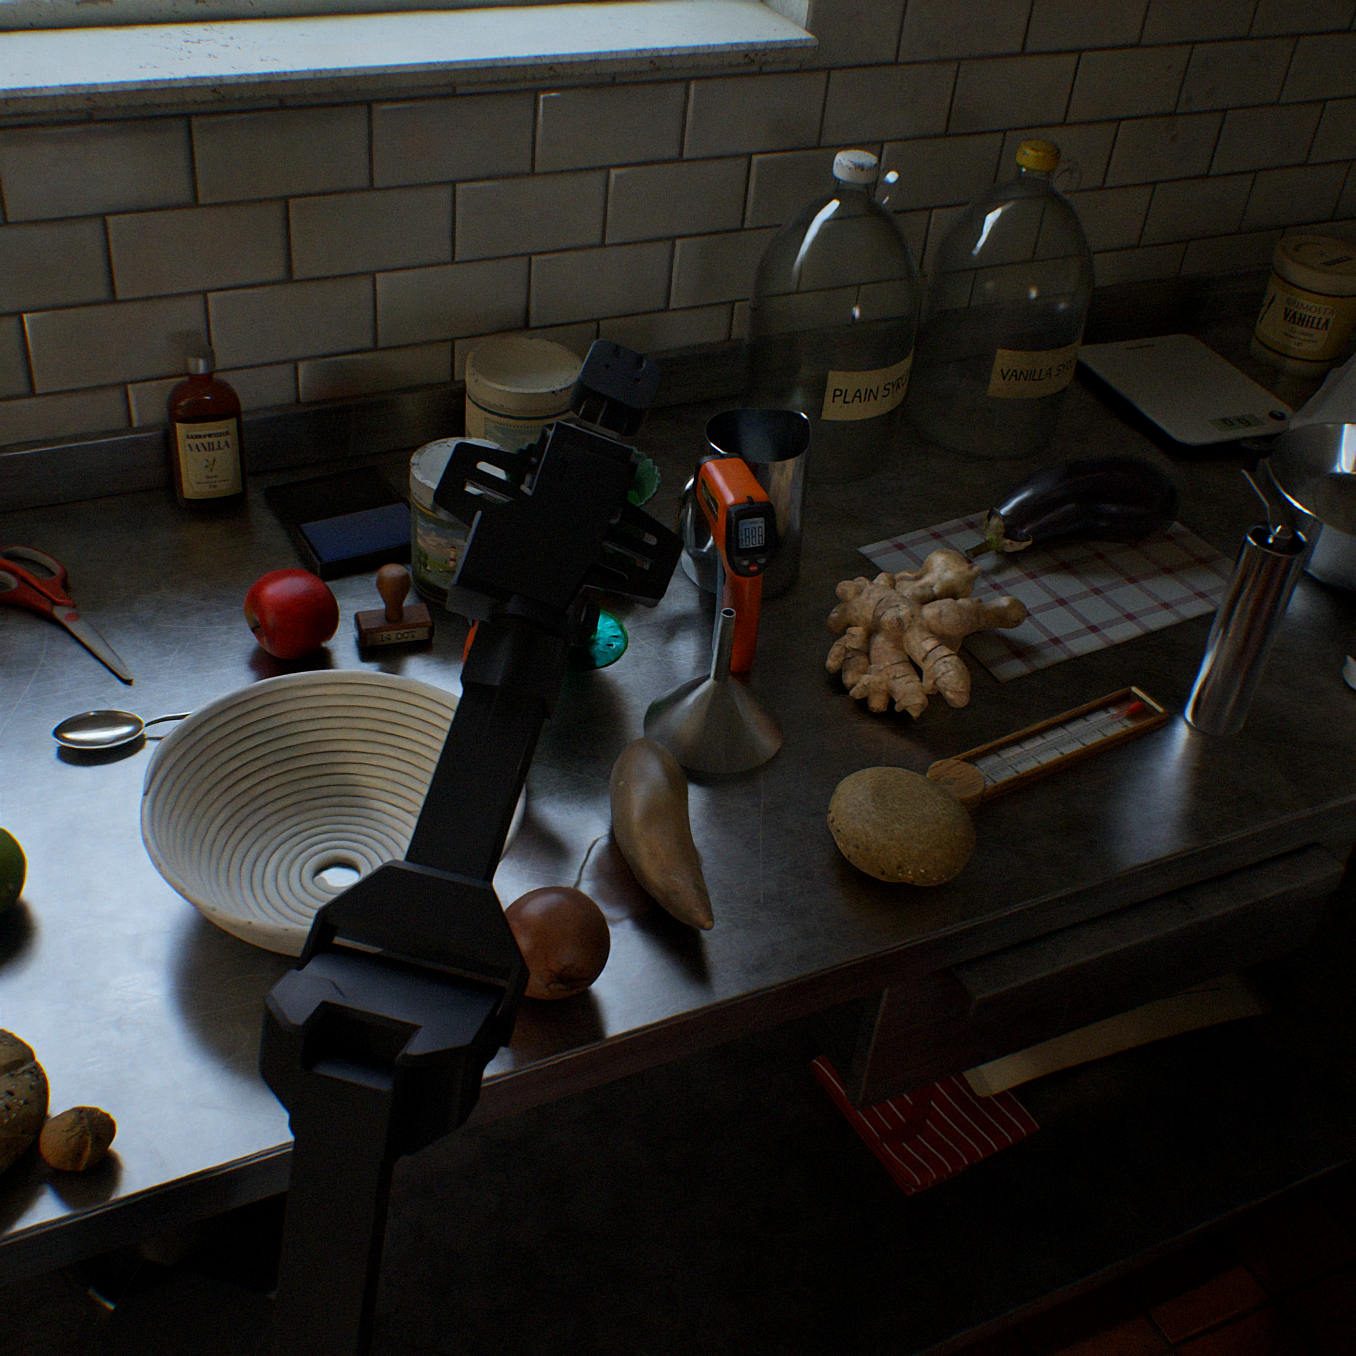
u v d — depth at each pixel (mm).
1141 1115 1906
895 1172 1805
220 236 1396
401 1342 1037
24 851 1123
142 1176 933
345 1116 694
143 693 1265
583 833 1187
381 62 1350
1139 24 1704
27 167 1294
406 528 1453
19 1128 913
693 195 1583
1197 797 1281
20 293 1349
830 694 1342
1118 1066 1961
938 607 1329
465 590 824
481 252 1516
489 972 767
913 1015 1206
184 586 1379
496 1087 1017
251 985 1049
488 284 1538
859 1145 1838
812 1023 1296
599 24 1484
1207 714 1335
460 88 1415
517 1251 1695
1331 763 1330
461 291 1530
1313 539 1469
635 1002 1067
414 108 1407
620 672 1340
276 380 1499
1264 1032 2024
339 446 1550
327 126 1383
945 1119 1863
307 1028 692
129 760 1205
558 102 1464
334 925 765
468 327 1556
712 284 1653
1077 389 1815
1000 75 1662
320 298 1471
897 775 1190
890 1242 1743
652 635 1384
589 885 1147
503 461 982
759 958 1107
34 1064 946
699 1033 1083
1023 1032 1297
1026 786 1273
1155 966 1333
